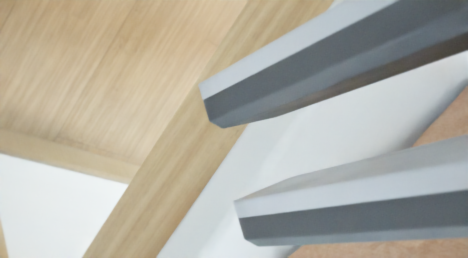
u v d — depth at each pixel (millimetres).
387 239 56
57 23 820
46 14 802
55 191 807
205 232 177
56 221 732
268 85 65
